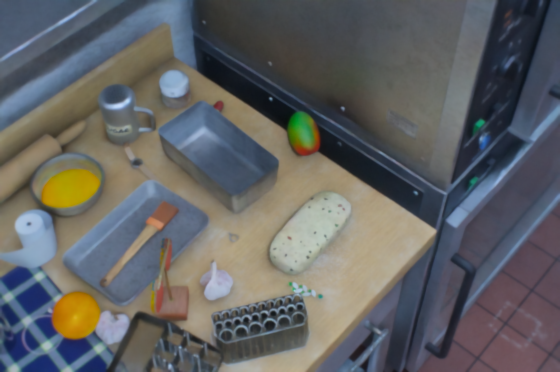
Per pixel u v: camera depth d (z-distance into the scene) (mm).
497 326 2389
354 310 1402
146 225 1502
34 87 1592
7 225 1516
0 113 1559
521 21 1303
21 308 1400
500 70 1344
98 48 1674
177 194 1561
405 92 1432
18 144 1571
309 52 1557
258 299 1416
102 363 1336
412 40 1339
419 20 1299
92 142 1645
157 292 1283
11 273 1445
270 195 1560
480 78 1300
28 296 1415
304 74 1614
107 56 1708
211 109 1610
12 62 1148
